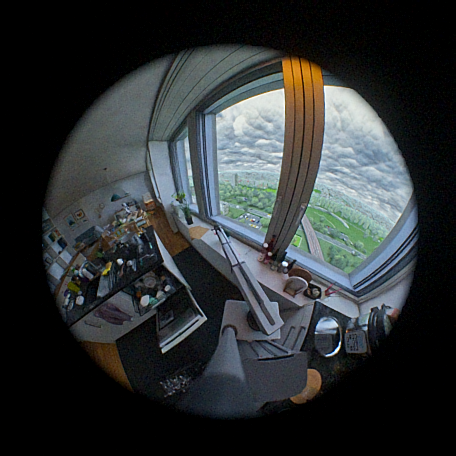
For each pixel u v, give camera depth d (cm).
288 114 21.5
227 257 58.6
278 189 56.4
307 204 46.7
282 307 69.7
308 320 29.9
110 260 52.3
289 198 53.9
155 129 63.9
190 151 95.6
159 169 139.5
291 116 21.5
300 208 47.1
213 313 93.2
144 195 371.7
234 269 47.8
